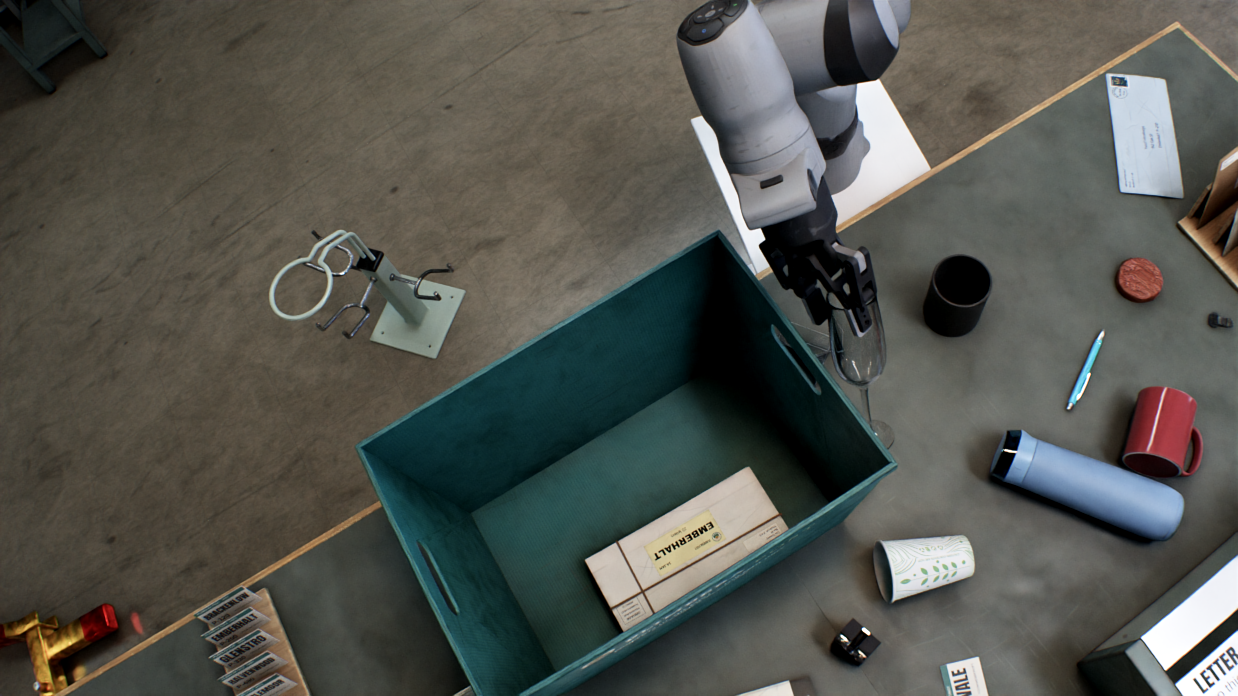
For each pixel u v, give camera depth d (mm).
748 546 1110
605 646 847
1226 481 1102
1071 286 1251
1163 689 851
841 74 811
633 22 2632
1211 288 1219
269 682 1102
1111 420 1161
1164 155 1317
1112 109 1366
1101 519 1075
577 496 1208
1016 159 1351
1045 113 1380
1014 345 1225
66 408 2326
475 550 1127
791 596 1123
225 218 2527
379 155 2542
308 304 2357
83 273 2525
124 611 2047
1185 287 1226
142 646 1191
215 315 2385
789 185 779
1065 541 1103
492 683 884
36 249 2602
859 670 1073
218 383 2291
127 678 1172
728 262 1035
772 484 1182
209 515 2132
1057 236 1287
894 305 1274
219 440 2218
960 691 1043
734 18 746
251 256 2453
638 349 1121
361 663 1150
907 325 1259
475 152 2498
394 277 2079
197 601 2038
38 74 2822
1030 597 1080
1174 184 1294
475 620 961
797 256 893
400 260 2377
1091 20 2439
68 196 2676
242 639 1123
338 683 1141
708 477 1197
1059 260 1270
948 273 1229
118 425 2278
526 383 1047
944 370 1224
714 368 1262
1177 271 1238
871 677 1067
